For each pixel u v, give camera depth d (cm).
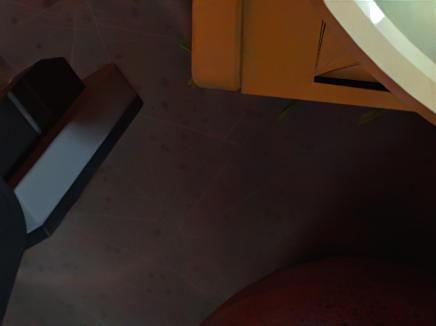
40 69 15.1
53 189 13.5
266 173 22.9
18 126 14.2
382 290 19.6
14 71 23.3
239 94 22.2
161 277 24.7
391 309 19.2
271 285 20.6
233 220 23.6
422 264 22.9
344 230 23.0
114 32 22.3
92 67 22.8
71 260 25.1
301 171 22.7
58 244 25.0
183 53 22.1
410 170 22.1
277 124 22.3
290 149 22.5
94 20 22.3
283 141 22.5
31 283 25.7
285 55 12.0
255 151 22.7
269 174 22.9
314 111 22.0
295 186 22.9
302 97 12.2
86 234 24.7
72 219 24.6
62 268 25.3
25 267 25.6
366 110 21.7
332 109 21.9
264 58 12.1
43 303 25.9
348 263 20.6
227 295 24.5
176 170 23.4
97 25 22.3
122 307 25.4
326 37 11.9
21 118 14.3
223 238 23.9
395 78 8.3
